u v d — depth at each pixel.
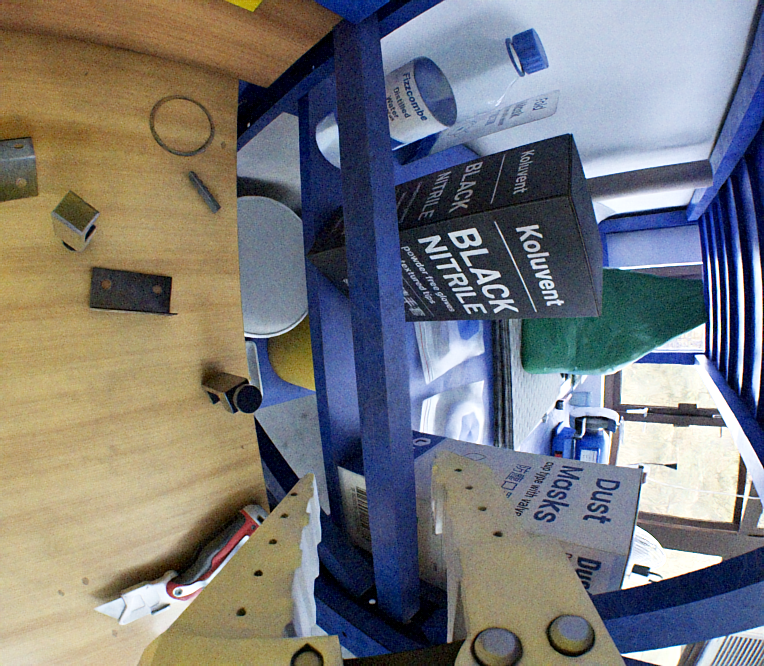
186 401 0.246
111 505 0.195
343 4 0.183
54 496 0.166
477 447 0.366
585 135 0.565
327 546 0.291
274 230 0.743
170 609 0.212
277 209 0.749
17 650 0.116
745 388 0.543
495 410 0.650
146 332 0.225
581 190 0.198
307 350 0.937
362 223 0.219
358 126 0.214
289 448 1.331
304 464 1.380
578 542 0.188
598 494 0.235
